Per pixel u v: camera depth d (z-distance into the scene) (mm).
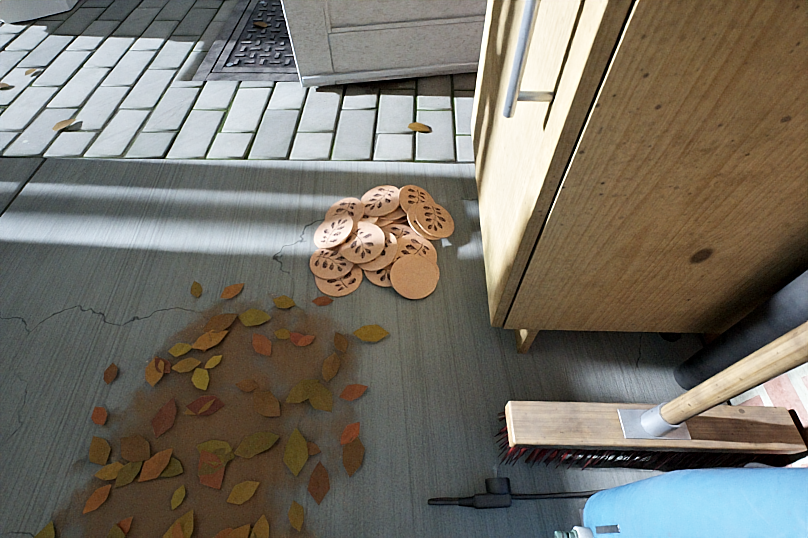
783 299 510
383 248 858
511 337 778
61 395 722
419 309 815
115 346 775
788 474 304
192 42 1442
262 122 1171
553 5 386
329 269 858
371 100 1231
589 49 303
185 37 1463
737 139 361
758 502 306
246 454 655
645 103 335
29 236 934
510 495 599
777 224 450
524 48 342
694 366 675
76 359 761
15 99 1257
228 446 662
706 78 317
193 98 1246
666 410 523
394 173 1042
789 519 283
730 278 538
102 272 874
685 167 389
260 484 633
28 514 618
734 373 412
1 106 1236
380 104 1219
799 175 393
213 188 1018
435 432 680
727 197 419
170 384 732
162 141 1128
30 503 627
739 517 315
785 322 514
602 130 358
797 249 485
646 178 401
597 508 518
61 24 1534
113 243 919
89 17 1559
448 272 865
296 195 1001
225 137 1134
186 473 643
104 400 716
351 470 639
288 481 640
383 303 823
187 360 748
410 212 902
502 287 592
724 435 565
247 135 1138
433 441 672
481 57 834
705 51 300
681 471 397
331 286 842
